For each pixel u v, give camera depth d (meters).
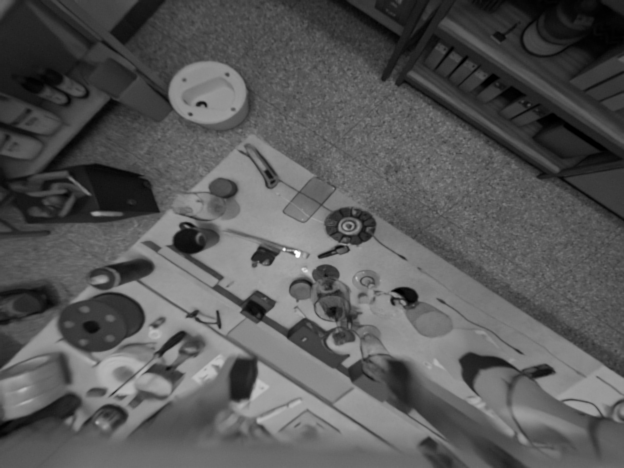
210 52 1.310
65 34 1.125
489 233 1.321
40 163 1.248
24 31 1.027
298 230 0.594
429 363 0.607
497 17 0.844
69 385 0.671
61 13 1.008
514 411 0.377
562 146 1.082
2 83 1.111
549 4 0.831
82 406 0.675
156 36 1.318
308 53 1.283
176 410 0.076
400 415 0.583
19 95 1.189
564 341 0.584
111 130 1.382
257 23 1.283
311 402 0.636
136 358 0.590
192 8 1.294
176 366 0.535
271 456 0.056
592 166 1.017
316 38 1.274
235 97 1.185
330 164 1.333
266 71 1.304
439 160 1.299
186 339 0.638
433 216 1.329
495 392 0.415
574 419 0.325
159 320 0.626
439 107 1.273
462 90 1.146
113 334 0.576
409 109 1.282
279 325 0.613
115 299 0.612
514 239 1.317
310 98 1.305
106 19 1.185
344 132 1.312
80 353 0.646
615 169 0.986
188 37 1.309
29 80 1.038
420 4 0.816
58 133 1.227
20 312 1.293
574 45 0.839
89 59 1.183
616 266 1.301
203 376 0.645
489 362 0.468
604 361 1.353
